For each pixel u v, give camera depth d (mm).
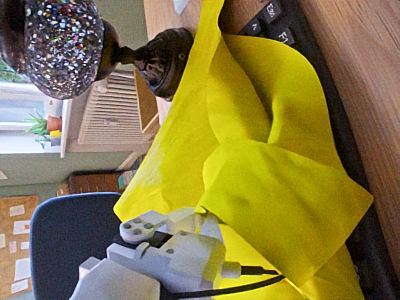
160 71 307
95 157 2112
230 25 243
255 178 108
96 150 1964
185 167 228
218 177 127
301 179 98
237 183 111
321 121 126
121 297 77
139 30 791
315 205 89
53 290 627
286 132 124
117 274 88
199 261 114
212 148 220
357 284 101
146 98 900
